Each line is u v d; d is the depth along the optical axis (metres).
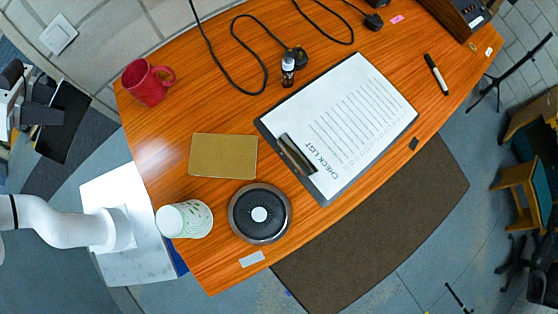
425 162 1.343
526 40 0.889
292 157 0.422
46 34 0.220
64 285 0.517
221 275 0.367
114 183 0.502
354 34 0.538
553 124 0.664
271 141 0.445
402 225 1.222
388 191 1.289
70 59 0.335
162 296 1.056
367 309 1.058
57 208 1.168
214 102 0.474
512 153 1.366
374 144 0.444
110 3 0.317
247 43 0.523
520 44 0.981
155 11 0.430
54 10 0.203
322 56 0.512
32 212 0.200
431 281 1.090
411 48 0.533
